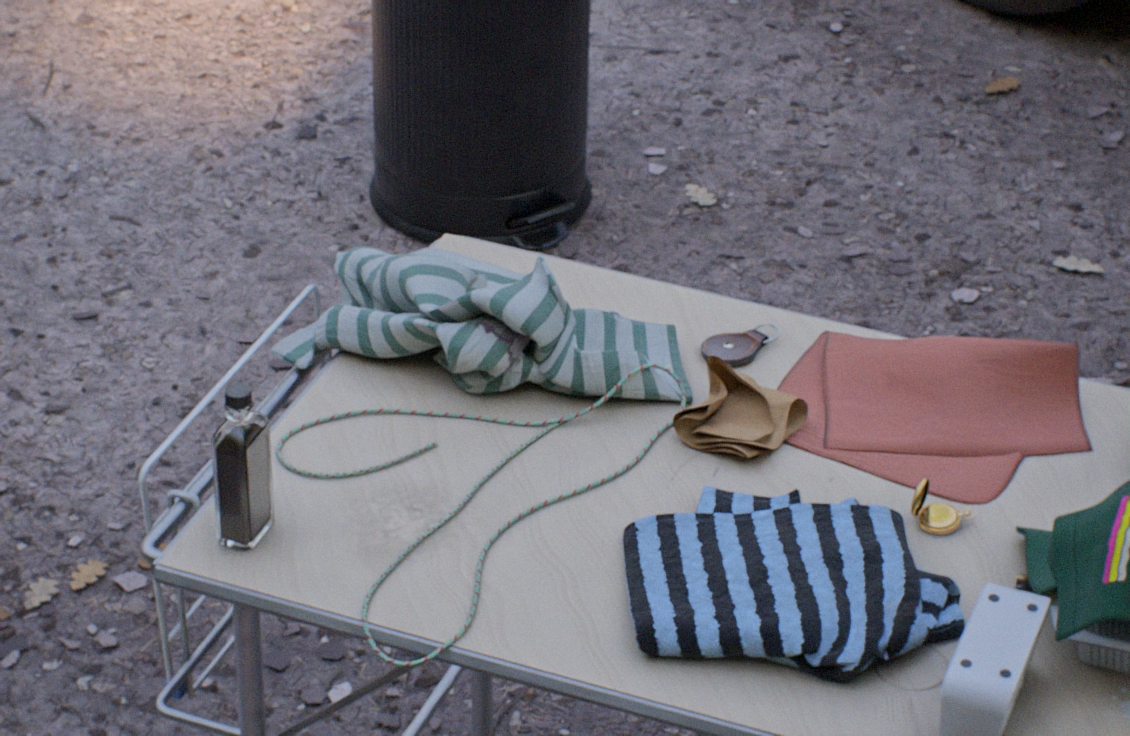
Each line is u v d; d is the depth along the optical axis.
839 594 2.331
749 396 2.591
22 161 4.343
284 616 2.373
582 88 4.136
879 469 2.527
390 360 2.659
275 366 3.902
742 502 2.472
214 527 2.449
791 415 2.585
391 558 2.417
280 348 2.728
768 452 2.543
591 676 2.296
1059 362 2.590
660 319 2.721
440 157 4.093
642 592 2.348
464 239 2.833
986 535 2.454
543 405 2.603
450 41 3.989
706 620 2.303
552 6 3.995
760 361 2.665
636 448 2.551
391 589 2.383
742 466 2.531
